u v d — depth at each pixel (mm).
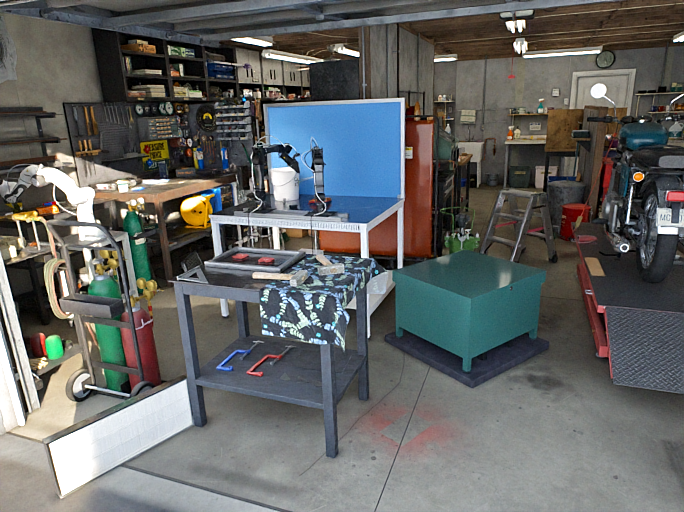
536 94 9406
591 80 9084
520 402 2791
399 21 3477
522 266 3356
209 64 6348
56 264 2769
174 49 5624
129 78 5357
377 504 2116
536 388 2920
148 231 4611
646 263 3174
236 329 3865
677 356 2538
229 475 2319
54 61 4536
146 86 5275
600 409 2701
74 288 2810
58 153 4643
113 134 5216
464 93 9859
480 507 2080
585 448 2405
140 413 2451
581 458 2340
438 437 2526
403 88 5699
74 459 2250
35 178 3710
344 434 2577
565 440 2467
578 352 3314
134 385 2921
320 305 2160
